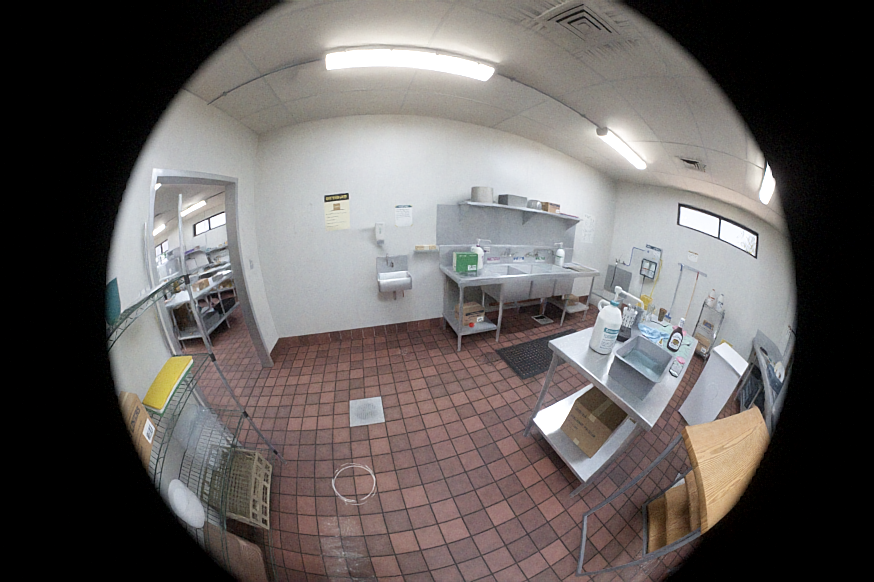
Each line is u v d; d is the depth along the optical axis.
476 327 2.600
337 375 2.050
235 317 2.969
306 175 1.760
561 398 1.833
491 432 1.540
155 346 0.300
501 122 2.002
